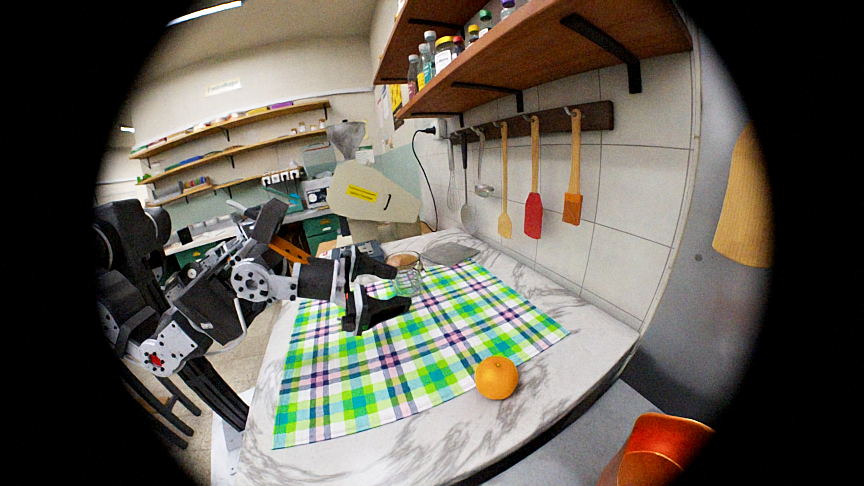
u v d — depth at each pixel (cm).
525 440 19.5
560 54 23.3
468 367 30.3
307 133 182.3
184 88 124.6
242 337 21.1
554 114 36.2
